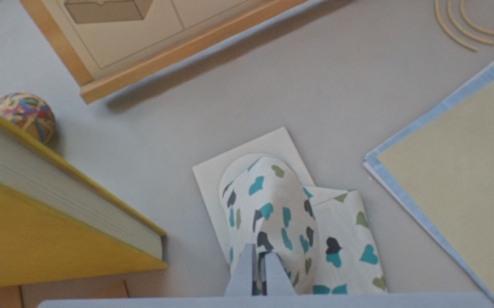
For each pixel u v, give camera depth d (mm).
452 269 240
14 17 401
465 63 298
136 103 331
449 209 250
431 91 292
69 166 161
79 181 174
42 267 227
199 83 329
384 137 283
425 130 275
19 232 158
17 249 183
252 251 168
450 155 265
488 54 298
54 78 357
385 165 269
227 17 325
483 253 237
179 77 335
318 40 328
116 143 317
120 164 308
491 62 295
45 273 245
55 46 297
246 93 318
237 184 222
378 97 297
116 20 299
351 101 299
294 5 323
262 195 190
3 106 289
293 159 279
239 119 308
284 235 189
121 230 209
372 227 258
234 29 318
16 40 386
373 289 231
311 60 321
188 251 271
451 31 312
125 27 304
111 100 336
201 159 299
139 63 314
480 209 247
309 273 215
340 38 326
